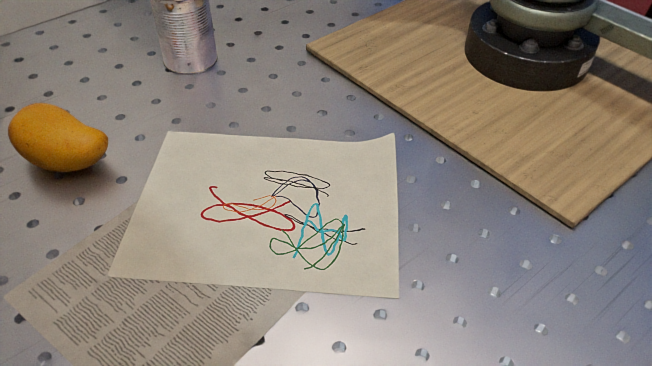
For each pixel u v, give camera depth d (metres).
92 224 0.596
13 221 0.598
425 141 0.693
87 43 0.836
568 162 0.653
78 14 0.894
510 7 0.711
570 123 0.702
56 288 0.540
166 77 0.780
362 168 0.657
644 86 0.757
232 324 0.515
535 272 0.560
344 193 0.630
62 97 0.746
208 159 0.665
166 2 0.710
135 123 0.711
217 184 0.637
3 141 0.685
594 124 0.701
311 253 0.571
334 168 0.657
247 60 0.814
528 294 0.542
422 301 0.535
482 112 0.715
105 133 0.697
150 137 0.693
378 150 0.669
